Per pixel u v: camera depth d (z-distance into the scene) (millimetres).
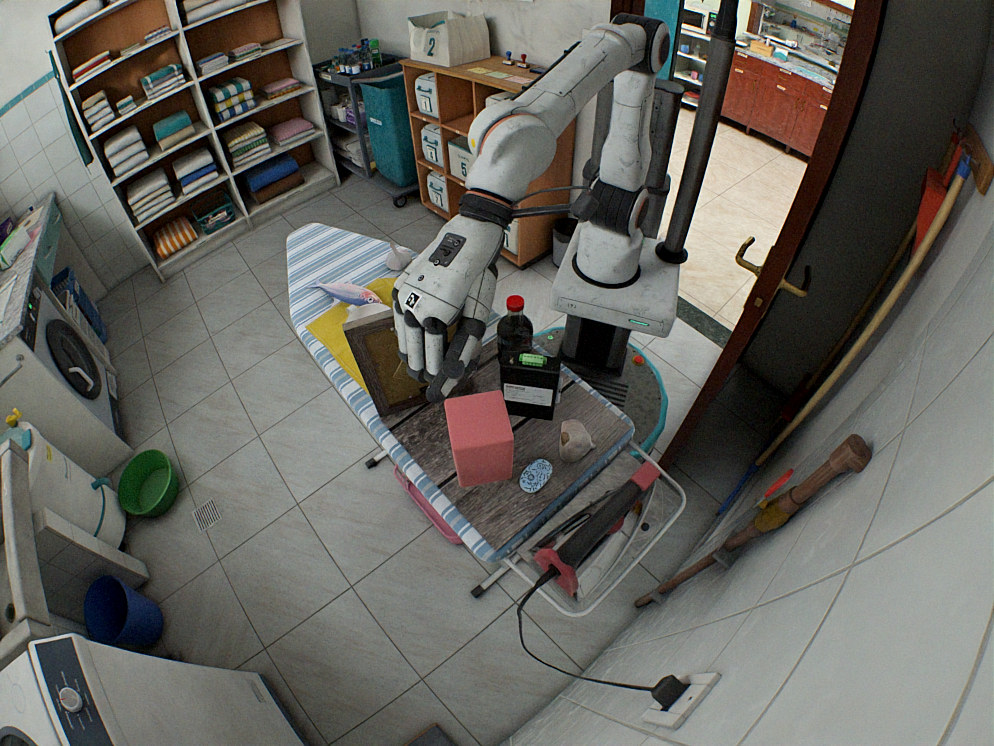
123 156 1857
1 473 692
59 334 1495
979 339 266
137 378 1994
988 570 115
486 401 579
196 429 1795
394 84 2431
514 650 1261
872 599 221
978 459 185
